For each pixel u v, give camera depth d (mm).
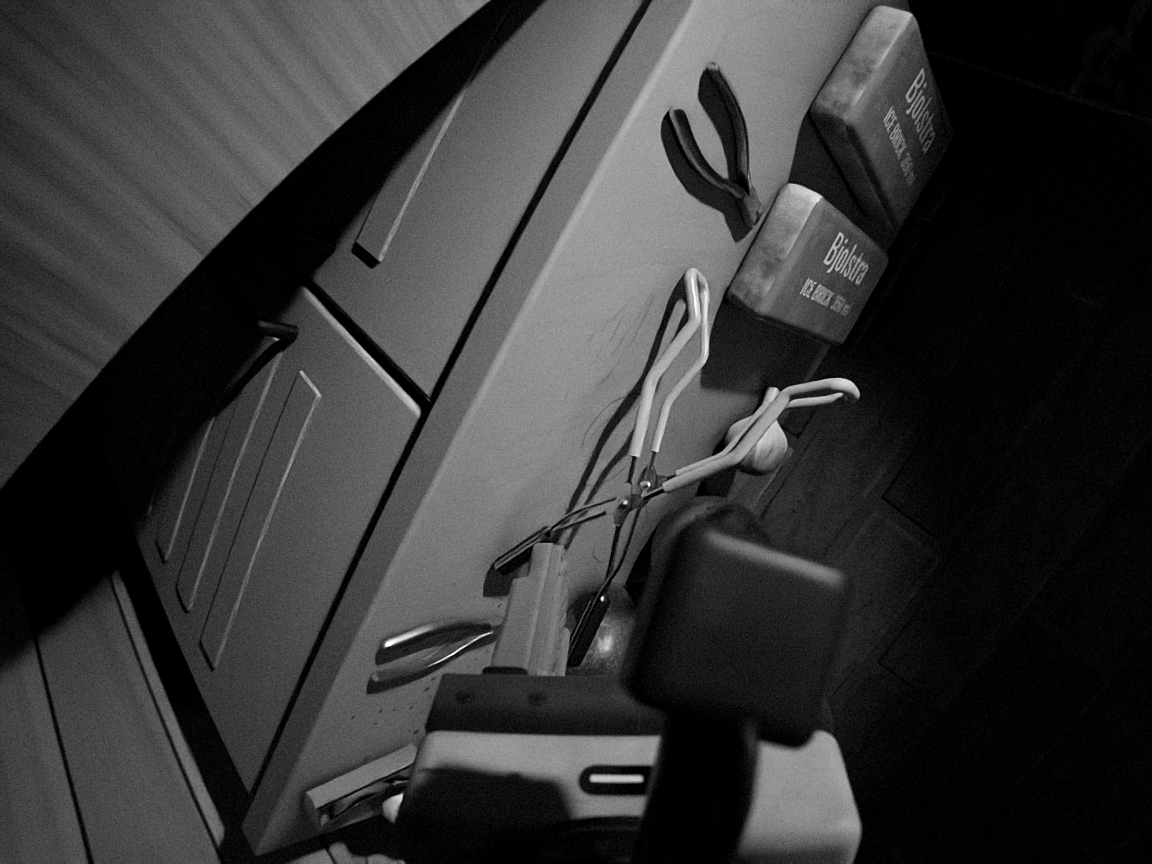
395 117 446
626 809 129
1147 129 482
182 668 704
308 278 493
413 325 407
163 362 649
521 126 370
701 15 300
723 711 76
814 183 448
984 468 548
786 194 416
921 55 384
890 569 588
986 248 559
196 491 576
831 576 81
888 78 373
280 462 481
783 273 421
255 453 512
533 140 363
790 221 414
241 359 542
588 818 125
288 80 269
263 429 507
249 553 500
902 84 388
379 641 411
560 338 367
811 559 82
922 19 1953
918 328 593
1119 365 488
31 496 786
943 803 533
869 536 602
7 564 679
